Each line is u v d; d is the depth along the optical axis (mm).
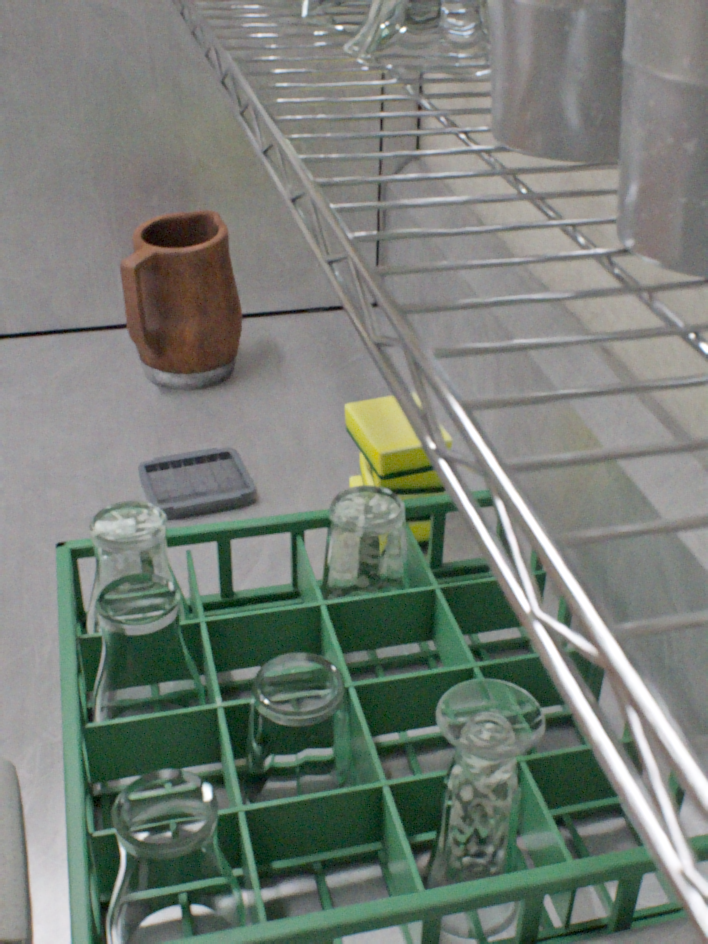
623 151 358
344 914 615
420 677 801
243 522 929
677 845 189
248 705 775
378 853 749
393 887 727
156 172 1356
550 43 426
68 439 1210
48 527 1072
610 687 900
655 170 343
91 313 1431
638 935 654
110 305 1431
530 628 244
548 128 445
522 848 765
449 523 1090
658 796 194
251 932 604
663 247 352
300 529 940
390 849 712
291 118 505
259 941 601
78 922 607
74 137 1311
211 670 801
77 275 1400
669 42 320
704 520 241
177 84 1307
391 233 383
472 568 1010
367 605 877
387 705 808
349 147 1397
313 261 1466
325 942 618
